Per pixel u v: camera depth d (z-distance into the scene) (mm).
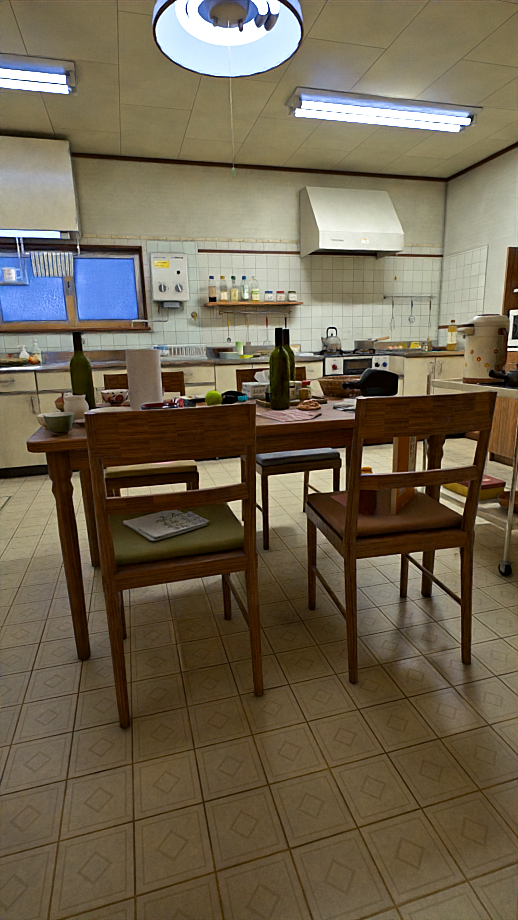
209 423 1140
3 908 877
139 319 4368
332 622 1731
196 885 906
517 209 3905
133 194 3997
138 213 4038
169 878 919
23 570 2194
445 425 1260
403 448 1476
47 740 1247
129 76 2742
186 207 4126
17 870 940
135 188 3991
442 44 2517
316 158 4069
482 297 4361
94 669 1515
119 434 1093
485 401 1285
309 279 4540
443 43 2508
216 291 4339
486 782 1099
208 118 3285
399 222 4239
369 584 1990
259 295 4449
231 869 932
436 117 3212
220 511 1563
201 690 1411
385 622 1723
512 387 2065
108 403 2121
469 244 4471
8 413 3587
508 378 2055
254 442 1202
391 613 1778
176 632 1696
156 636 1676
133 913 864
